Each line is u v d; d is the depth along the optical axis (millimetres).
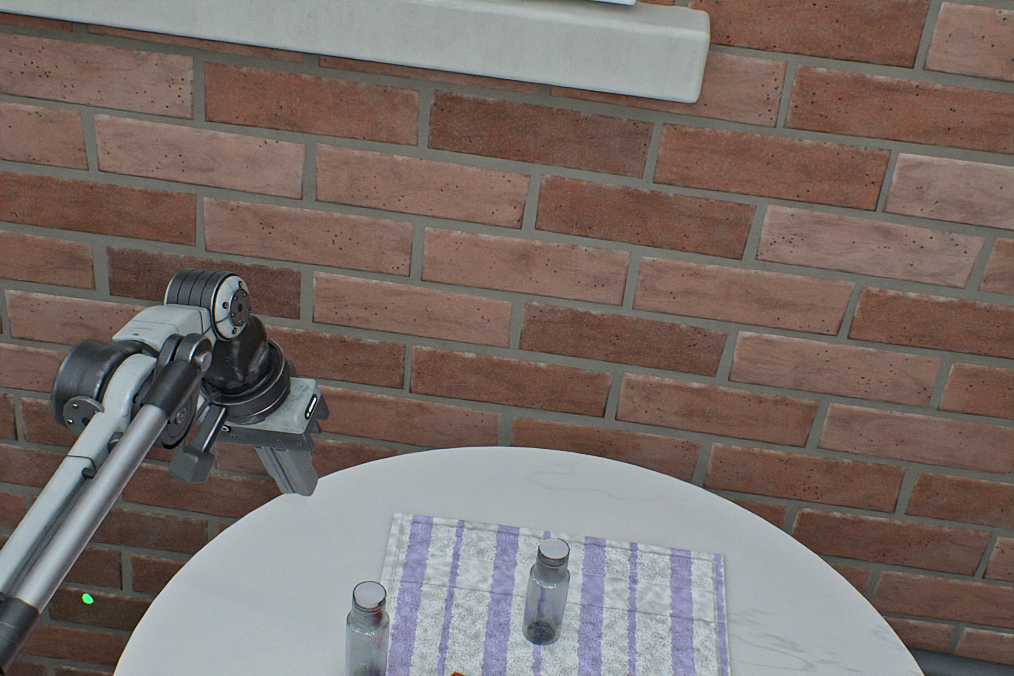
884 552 1613
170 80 1370
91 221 1473
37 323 1554
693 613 1260
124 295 1522
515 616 1236
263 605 1224
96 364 756
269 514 1318
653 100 1330
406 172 1400
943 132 1318
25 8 1284
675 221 1401
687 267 1429
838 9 1262
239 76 1361
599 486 1396
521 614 1238
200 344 740
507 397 1544
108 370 755
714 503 1392
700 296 1446
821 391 1498
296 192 1427
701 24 1248
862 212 1376
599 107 1342
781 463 1557
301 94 1365
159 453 1643
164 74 1367
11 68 1380
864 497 1572
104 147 1419
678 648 1223
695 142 1349
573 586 1273
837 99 1310
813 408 1512
